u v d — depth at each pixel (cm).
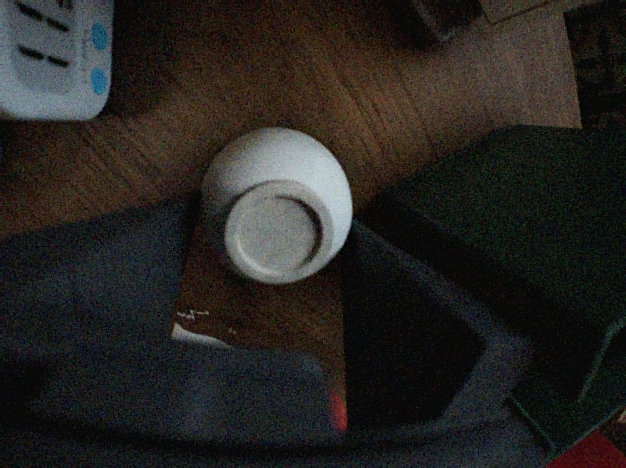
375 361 7.1
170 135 9.8
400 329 6.3
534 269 5.1
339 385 18.2
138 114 9.2
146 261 5.7
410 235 11.8
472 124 12.2
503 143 10.9
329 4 8.9
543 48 11.1
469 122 12.2
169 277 7.5
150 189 10.5
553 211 6.1
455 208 8.6
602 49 36.5
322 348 16.2
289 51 9.5
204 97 9.6
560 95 12.5
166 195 10.8
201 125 10.0
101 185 9.9
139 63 8.4
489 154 10.7
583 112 34.3
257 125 10.5
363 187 12.5
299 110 10.6
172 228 7.2
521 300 5.4
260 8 8.6
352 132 11.4
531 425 7.6
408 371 5.7
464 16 8.4
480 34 10.4
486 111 12.1
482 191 8.6
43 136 8.5
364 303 8.4
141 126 9.4
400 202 10.9
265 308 14.1
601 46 36.3
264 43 9.2
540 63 11.5
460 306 5.1
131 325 5.2
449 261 8.8
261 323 14.5
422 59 10.5
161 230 6.4
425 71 10.8
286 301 14.2
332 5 9.0
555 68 11.7
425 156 12.5
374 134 11.6
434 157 12.6
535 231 5.9
